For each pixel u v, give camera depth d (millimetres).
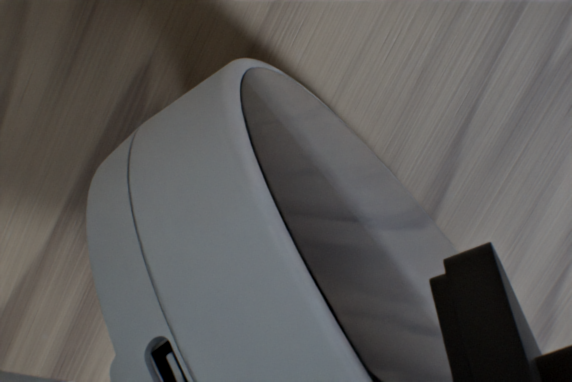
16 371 222
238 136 137
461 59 201
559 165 212
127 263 135
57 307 217
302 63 198
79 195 206
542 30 200
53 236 210
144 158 146
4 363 221
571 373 119
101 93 198
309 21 195
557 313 228
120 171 148
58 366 223
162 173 141
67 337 220
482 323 117
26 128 199
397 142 207
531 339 130
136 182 143
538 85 204
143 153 148
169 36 194
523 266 222
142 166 145
